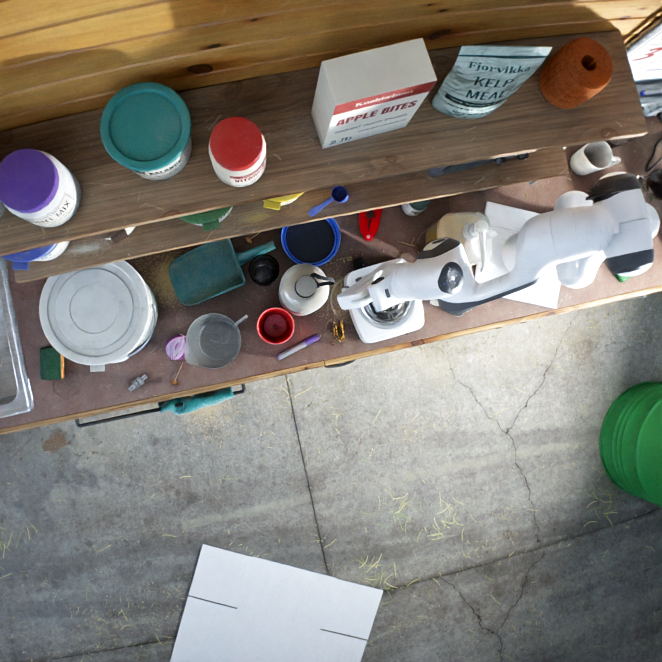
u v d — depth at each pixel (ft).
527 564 9.054
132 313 4.891
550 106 3.729
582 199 4.790
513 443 9.063
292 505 8.781
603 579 9.157
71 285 4.851
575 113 3.742
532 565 9.061
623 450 8.516
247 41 3.102
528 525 9.064
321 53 3.454
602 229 3.616
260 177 3.573
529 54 3.027
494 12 3.282
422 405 8.959
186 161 3.491
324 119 3.258
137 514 8.599
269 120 3.583
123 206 3.506
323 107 3.184
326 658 8.757
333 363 5.897
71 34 2.612
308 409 8.823
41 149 3.471
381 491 8.889
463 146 3.676
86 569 8.522
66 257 4.591
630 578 9.197
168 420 8.660
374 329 5.754
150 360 5.757
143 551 8.595
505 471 9.046
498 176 4.877
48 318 4.833
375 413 8.900
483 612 8.986
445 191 4.838
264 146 3.275
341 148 3.614
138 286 4.889
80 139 3.491
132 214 3.509
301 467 8.801
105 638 8.522
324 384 8.848
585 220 3.650
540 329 9.127
